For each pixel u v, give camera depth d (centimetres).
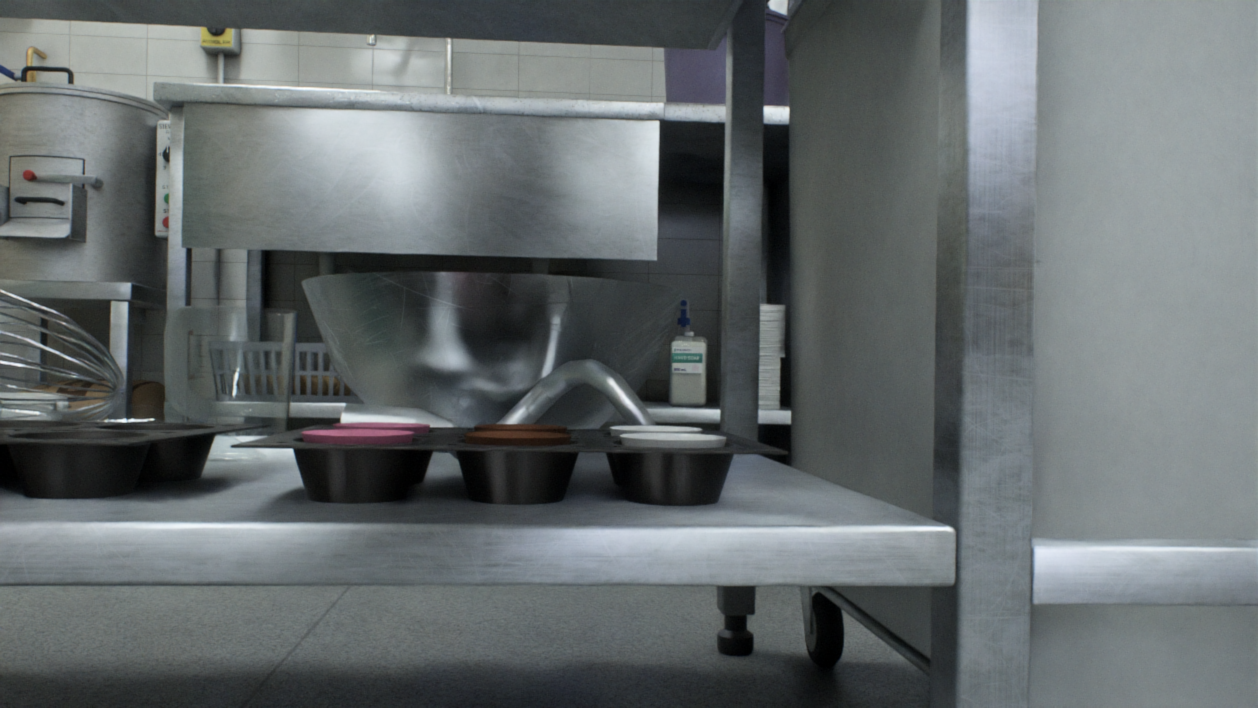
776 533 50.9
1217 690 64.3
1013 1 52.1
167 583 48.6
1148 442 63.8
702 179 289.2
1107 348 63.5
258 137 216.8
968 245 51.8
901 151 80.8
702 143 244.6
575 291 84.6
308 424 285.4
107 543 48.4
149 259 249.3
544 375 86.5
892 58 82.9
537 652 116.6
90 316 281.0
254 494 59.9
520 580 49.9
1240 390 64.2
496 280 82.4
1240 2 63.8
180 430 64.9
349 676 106.3
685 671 110.1
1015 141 52.1
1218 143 63.8
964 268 51.9
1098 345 63.4
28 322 97.6
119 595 142.2
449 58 279.5
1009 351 52.0
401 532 49.4
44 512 51.2
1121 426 63.6
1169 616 64.0
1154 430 63.8
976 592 51.8
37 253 233.5
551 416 90.3
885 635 84.8
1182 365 63.8
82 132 235.9
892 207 82.9
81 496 56.6
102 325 281.3
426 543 49.5
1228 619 64.3
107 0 108.0
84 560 48.3
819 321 104.5
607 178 222.6
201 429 66.3
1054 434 63.3
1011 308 52.0
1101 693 63.8
